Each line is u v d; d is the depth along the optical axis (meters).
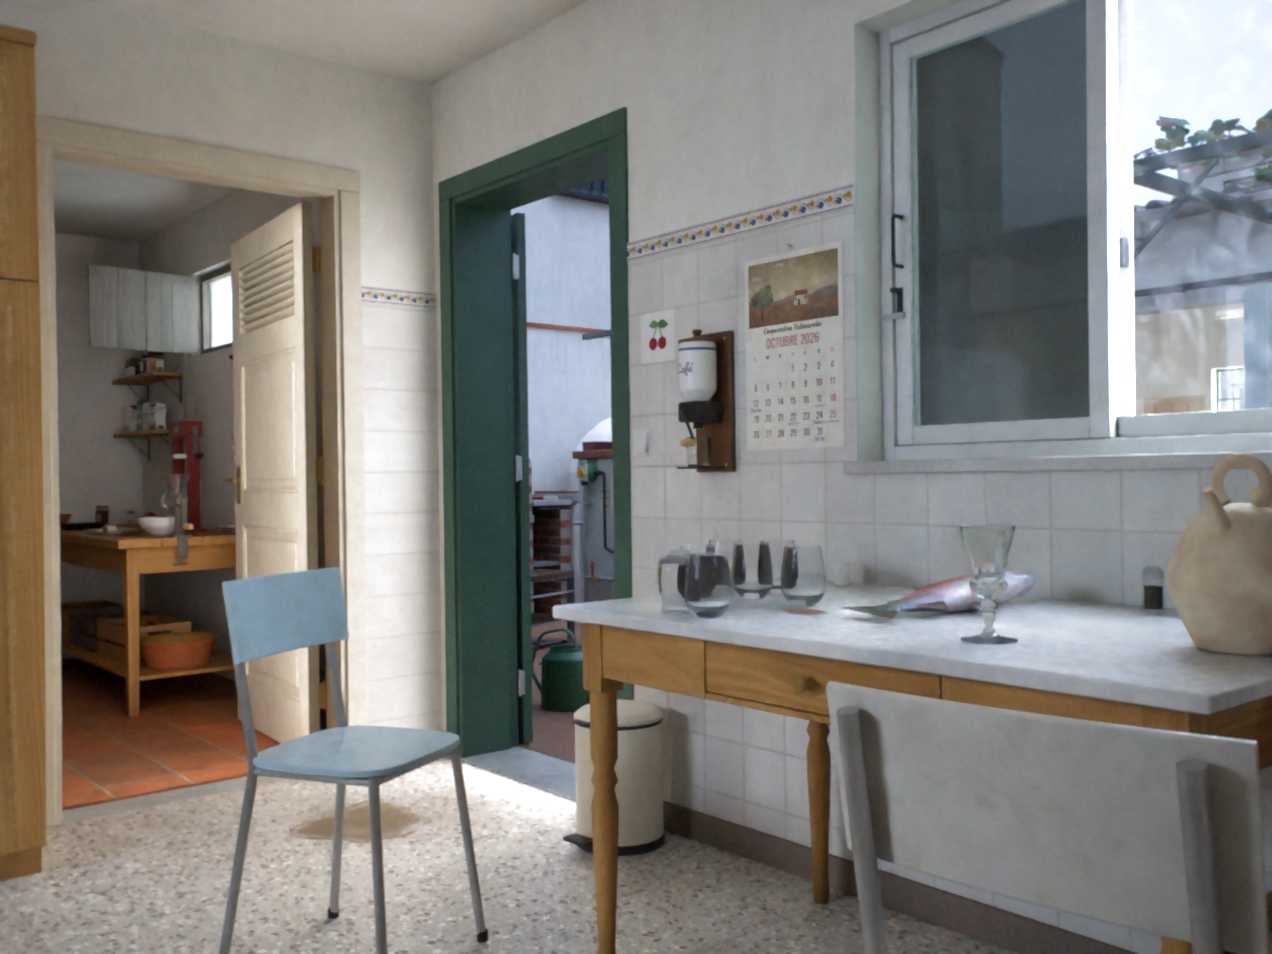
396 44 3.890
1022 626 1.921
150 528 5.206
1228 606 1.578
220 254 5.985
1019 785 0.966
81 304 6.820
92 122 3.538
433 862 3.051
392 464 4.167
